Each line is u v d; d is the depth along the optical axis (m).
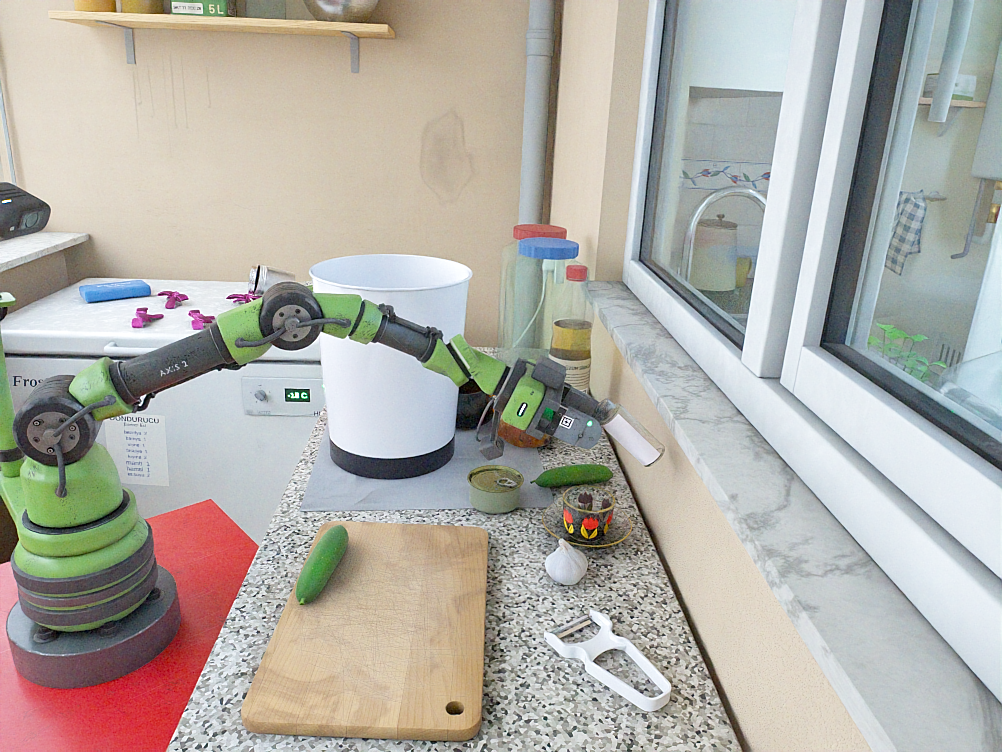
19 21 2.076
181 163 2.237
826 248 0.710
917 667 0.466
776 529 0.621
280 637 0.744
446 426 1.123
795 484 0.700
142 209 2.276
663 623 0.819
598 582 0.886
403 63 2.178
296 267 2.366
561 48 2.120
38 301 1.965
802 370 0.739
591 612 0.818
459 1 2.129
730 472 0.718
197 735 0.642
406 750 0.639
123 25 2.036
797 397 0.749
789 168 0.745
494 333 2.480
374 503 1.034
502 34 2.167
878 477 0.598
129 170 2.234
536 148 2.189
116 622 0.789
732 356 0.893
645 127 1.363
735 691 0.708
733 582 0.722
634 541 0.975
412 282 1.211
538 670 0.741
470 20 2.149
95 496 0.758
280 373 1.797
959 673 0.462
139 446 1.840
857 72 0.655
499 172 2.302
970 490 0.490
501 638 0.783
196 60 2.141
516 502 1.030
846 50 0.664
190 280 2.360
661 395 0.907
